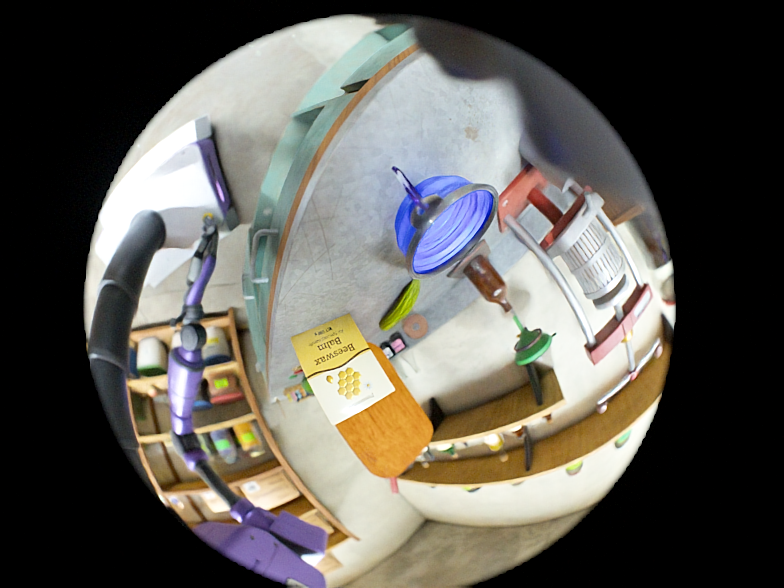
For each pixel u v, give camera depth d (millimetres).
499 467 372
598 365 208
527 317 429
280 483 529
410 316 587
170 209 182
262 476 476
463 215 181
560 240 155
